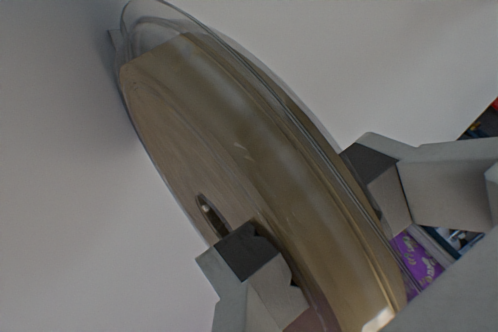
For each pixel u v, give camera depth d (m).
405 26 0.305
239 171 0.082
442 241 5.459
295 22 0.206
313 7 0.207
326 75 0.276
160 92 0.098
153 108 0.115
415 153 0.087
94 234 0.227
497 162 0.074
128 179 0.209
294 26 0.208
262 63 0.213
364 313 0.089
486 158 0.077
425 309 0.051
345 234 0.084
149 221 0.260
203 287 0.476
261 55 0.207
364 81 0.332
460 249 8.813
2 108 0.132
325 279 0.082
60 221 0.197
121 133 0.180
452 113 0.761
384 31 0.286
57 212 0.190
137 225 0.253
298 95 0.270
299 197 0.081
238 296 0.076
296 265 0.087
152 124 0.130
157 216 0.262
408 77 0.406
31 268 0.210
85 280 0.261
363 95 0.356
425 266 1.276
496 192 0.072
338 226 0.083
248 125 0.084
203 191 0.125
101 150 0.179
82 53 0.137
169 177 0.166
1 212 0.166
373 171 0.089
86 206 0.202
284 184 0.081
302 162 0.083
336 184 0.084
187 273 0.394
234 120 0.085
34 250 0.200
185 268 0.379
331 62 0.266
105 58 0.144
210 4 0.159
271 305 0.085
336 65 0.275
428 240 1.302
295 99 0.271
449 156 0.082
